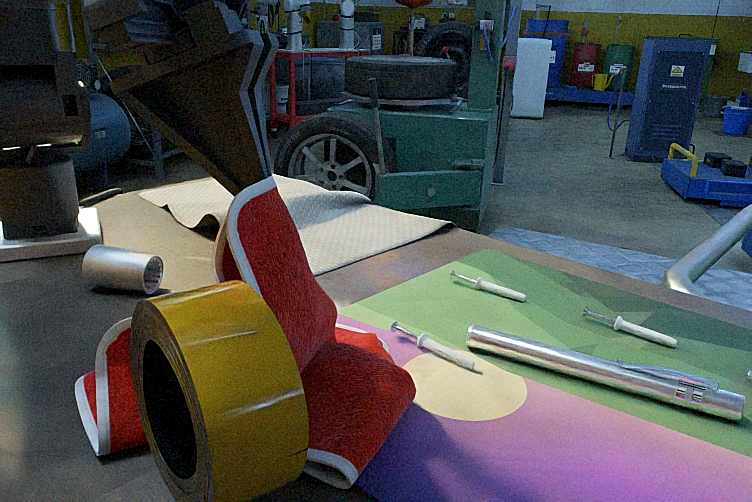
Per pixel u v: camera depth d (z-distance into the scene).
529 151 5.451
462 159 3.072
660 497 0.263
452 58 4.860
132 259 0.431
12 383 0.333
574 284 0.475
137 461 0.278
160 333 0.224
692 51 4.809
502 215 3.637
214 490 0.208
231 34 0.238
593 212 3.750
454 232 0.590
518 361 0.365
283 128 6.173
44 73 0.467
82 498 0.256
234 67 0.251
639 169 4.904
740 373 0.360
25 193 0.490
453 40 4.813
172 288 0.452
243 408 0.209
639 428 0.308
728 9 8.322
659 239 3.313
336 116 2.991
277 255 0.280
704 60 4.818
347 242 0.552
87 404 0.309
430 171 2.963
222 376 0.208
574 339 0.392
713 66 8.594
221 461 0.206
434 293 0.452
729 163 4.003
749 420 0.317
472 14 9.196
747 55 7.510
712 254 0.626
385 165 2.895
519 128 6.603
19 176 0.485
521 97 7.161
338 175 3.092
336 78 6.693
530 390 0.337
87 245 0.509
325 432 0.282
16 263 0.488
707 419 0.317
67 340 0.377
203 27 0.237
